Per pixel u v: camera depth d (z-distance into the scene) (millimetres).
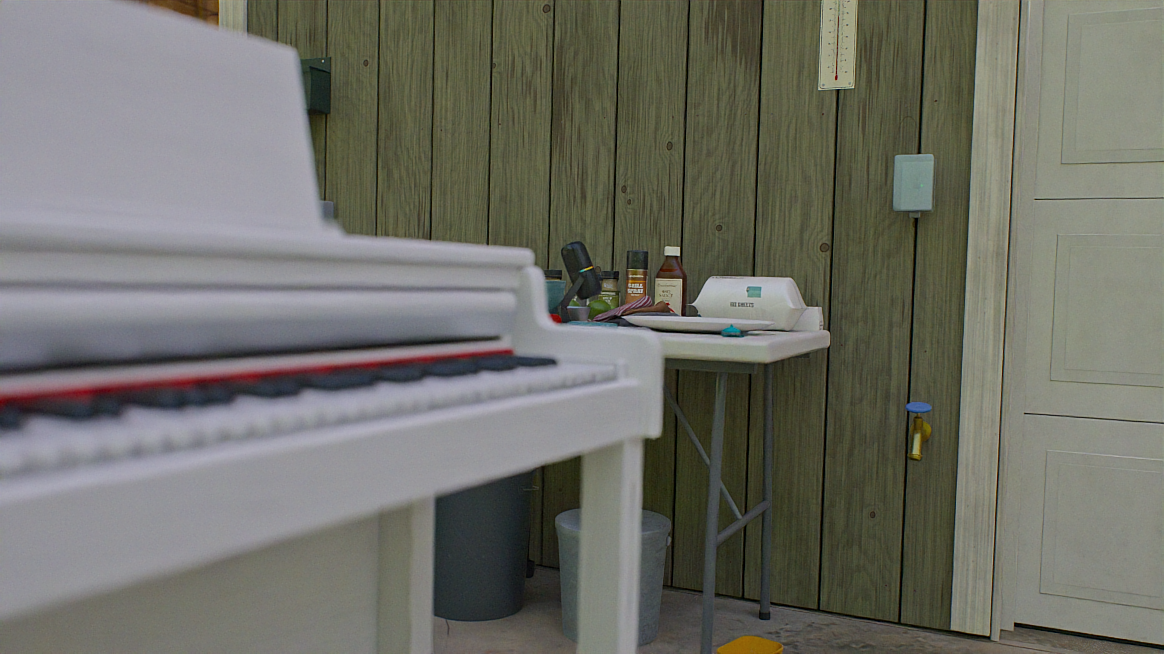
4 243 715
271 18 3266
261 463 695
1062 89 2431
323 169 3201
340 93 3161
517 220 2912
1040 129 2455
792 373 2591
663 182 2720
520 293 1306
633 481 1237
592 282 2241
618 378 1216
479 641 2327
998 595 2402
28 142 767
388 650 1403
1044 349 2465
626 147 2761
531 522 2929
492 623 2450
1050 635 2466
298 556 1270
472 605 2455
